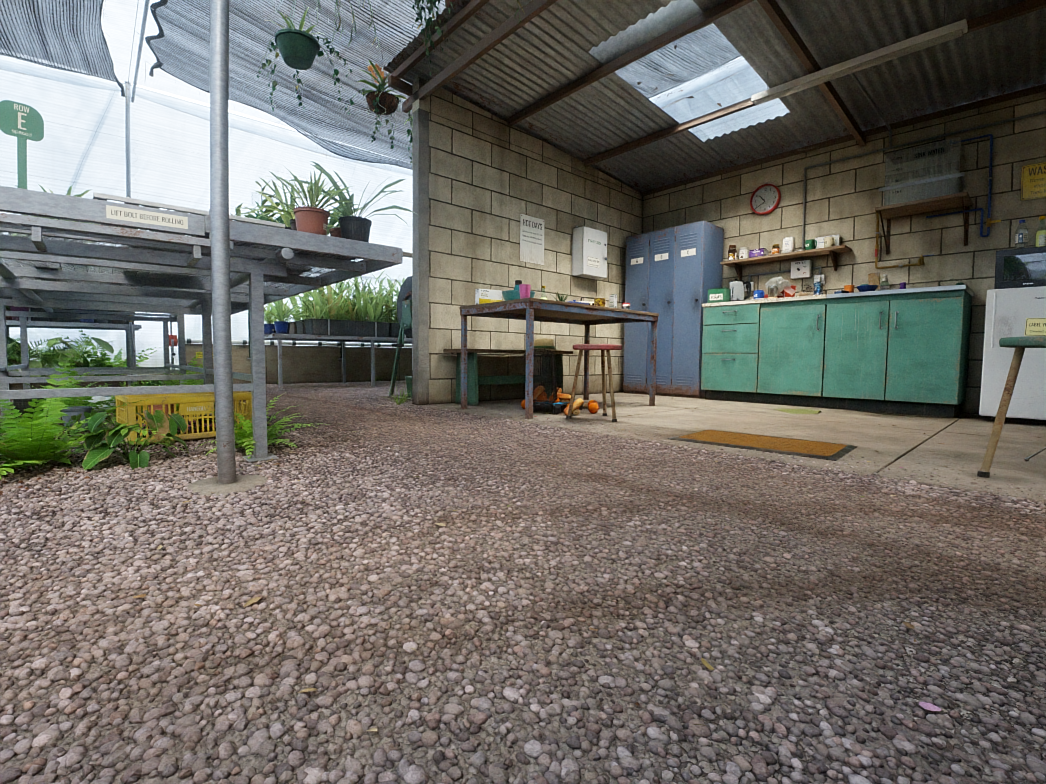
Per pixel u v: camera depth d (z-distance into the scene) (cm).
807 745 46.3
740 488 143.1
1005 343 147.7
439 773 43.3
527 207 440.7
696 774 43.2
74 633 63.0
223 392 136.2
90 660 57.2
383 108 420.7
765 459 184.3
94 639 61.4
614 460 181.3
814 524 111.1
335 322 568.0
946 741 46.0
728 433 239.9
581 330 498.8
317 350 681.7
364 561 88.7
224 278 134.6
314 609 71.1
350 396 456.2
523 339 446.8
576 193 482.4
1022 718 48.3
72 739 45.1
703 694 53.9
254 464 167.4
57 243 134.4
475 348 411.5
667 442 219.3
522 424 277.2
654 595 77.7
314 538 100.5
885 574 84.6
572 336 490.4
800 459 182.9
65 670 54.8
